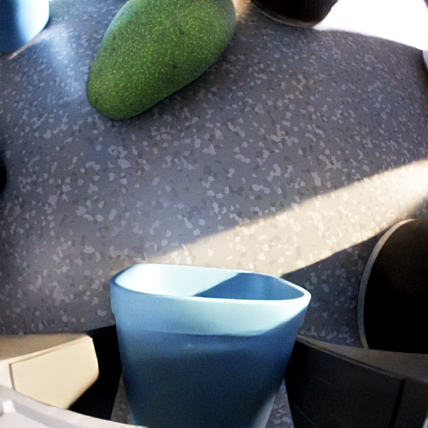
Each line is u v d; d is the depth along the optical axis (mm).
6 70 124
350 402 50
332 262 143
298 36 153
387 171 153
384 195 151
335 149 148
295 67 150
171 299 68
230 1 98
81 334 69
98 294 125
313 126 147
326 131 148
